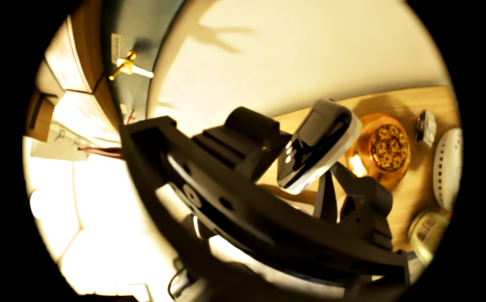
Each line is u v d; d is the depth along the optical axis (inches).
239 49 3.99
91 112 3.09
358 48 2.20
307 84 6.00
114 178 46.48
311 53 3.66
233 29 2.93
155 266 26.72
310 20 2.02
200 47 3.67
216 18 2.36
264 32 3.04
